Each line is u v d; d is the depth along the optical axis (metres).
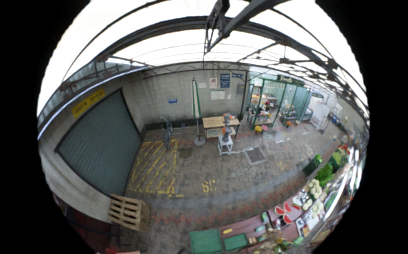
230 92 4.039
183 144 3.883
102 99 1.726
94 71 0.876
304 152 2.850
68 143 0.629
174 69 3.210
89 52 0.345
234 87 3.914
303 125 4.354
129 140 3.124
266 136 3.950
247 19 0.130
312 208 0.667
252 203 1.936
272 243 0.545
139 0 0.121
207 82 3.682
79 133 0.993
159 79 3.342
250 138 3.942
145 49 1.408
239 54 2.303
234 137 4.059
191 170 2.953
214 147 3.691
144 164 3.086
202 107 4.330
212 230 1.024
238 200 2.082
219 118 3.818
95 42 0.265
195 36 1.263
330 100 4.388
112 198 1.445
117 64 1.421
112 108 2.280
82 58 0.307
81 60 0.324
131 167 2.897
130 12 0.173
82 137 1.077
